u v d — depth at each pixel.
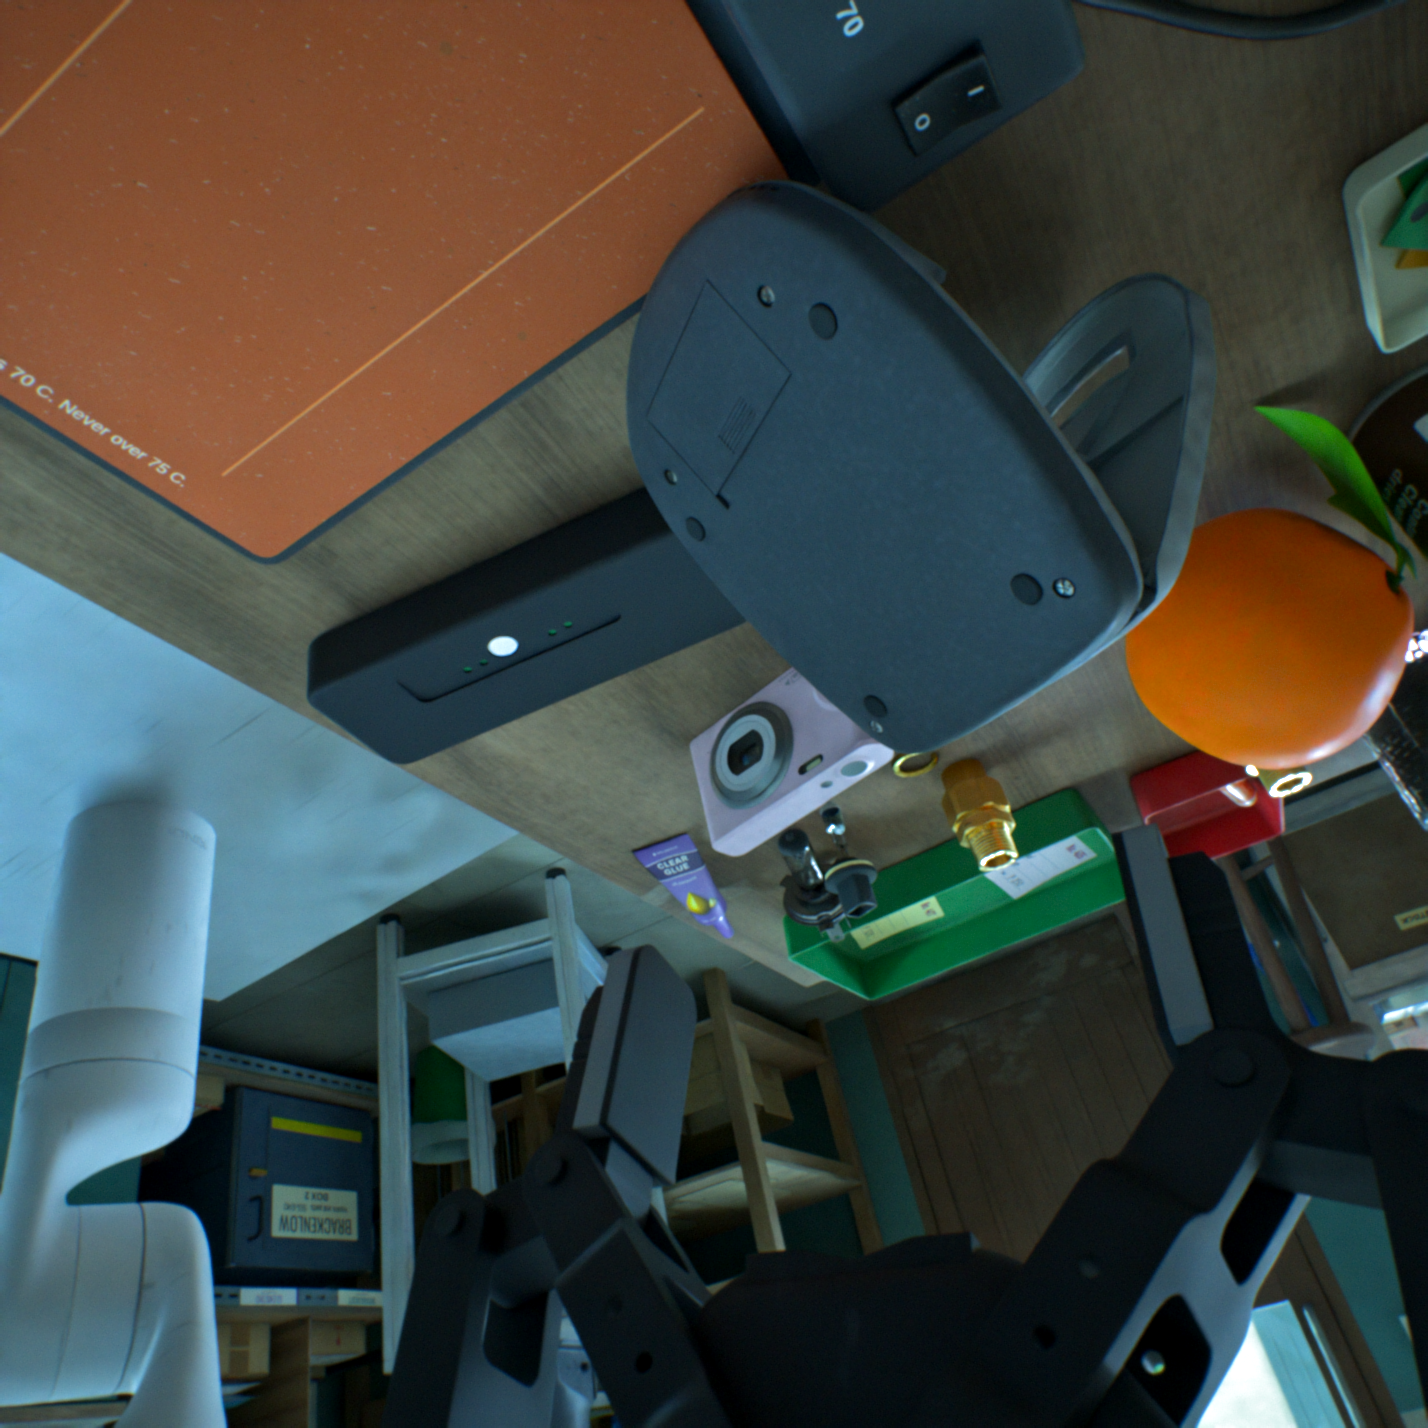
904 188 0.258
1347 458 0.367
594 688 0.447
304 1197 2.411
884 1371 0.123
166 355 0.281
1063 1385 0.108
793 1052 2.922
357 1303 2.376
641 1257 0.143
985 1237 2.717
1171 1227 0.114
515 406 0.327
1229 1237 0.133
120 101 0.232
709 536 0.323
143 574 0.352
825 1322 0.131
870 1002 3.106
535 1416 0.160
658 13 0.238
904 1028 3.045
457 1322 0.155
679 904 0.629
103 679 0.593
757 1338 0.133
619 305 0.295
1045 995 2.900
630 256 0.284
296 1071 2.519
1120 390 0.298
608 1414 2.814
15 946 0.803
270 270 0.268
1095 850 0.678
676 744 0.493
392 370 0.298
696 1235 2.985
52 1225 0.536
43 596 0.538
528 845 2.012
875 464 0.257
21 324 0.267
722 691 0.466
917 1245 0.133
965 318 0.229
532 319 0.293
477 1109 2.309
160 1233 0.559
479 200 0.264
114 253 0.257
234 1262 2.196
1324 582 0.367
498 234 0.272
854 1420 0.121
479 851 0.821
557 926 2.027
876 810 0.582
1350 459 0.365
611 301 0.294
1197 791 0.582
